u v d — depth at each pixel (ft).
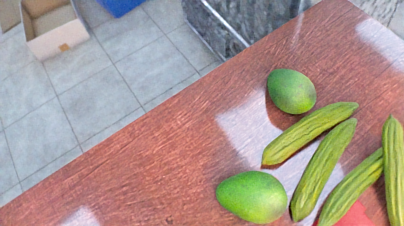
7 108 4.787
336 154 1.435
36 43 4.923
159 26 5.416
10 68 5.273
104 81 4.865
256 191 1.268
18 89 4.979
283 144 1.497
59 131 4.445
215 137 1.665
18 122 4.611
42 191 1.596
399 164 1.282
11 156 4.291
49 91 4.877
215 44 4.438
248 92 1.801
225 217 1.436
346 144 1.494
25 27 5.179
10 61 5.371
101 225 1.472
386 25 3.761
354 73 1.794
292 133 1.512
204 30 4.744
